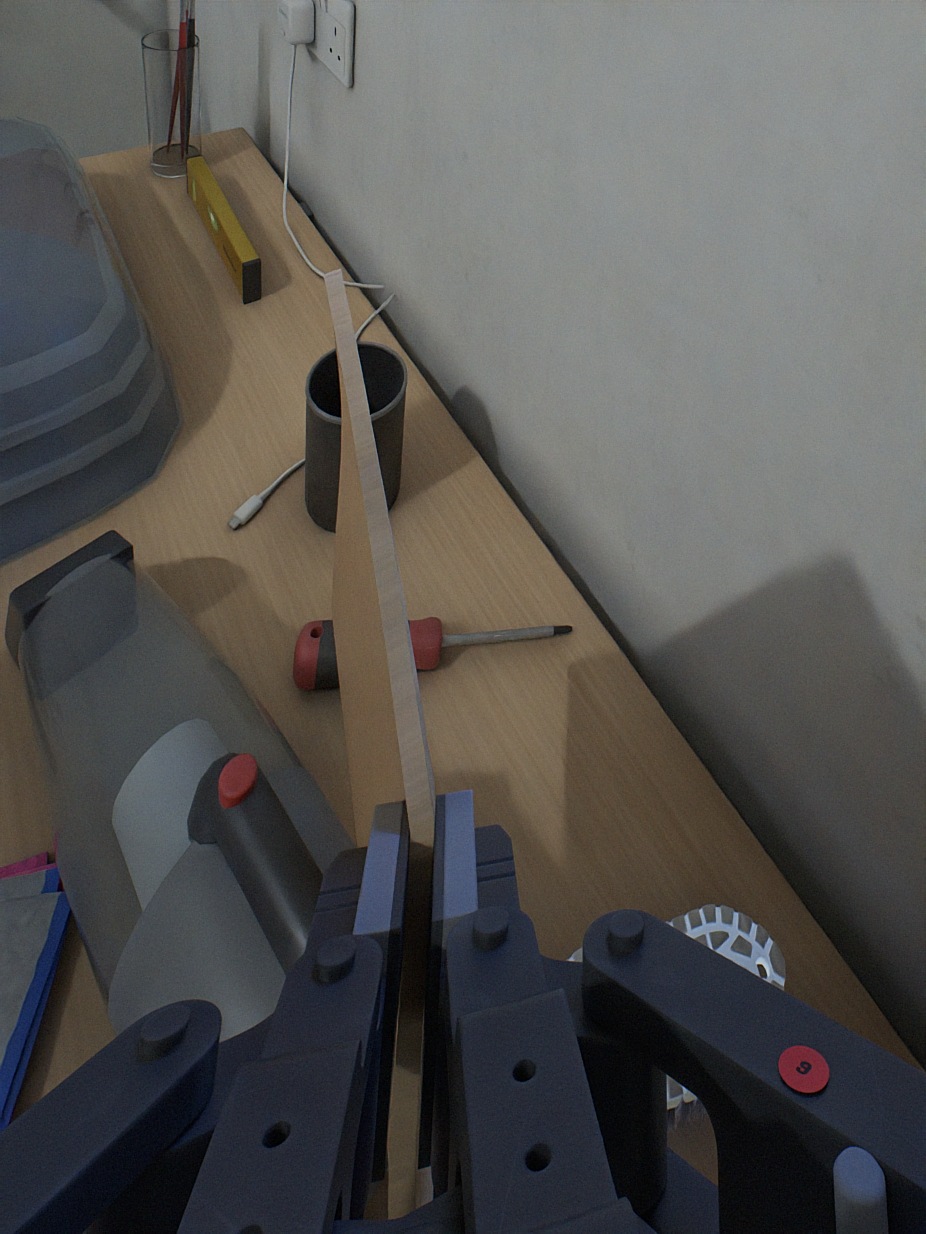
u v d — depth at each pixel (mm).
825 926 494
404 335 848
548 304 640
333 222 960
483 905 115
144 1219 77
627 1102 90
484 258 706
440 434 719
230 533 598
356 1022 87
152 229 880
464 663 552
